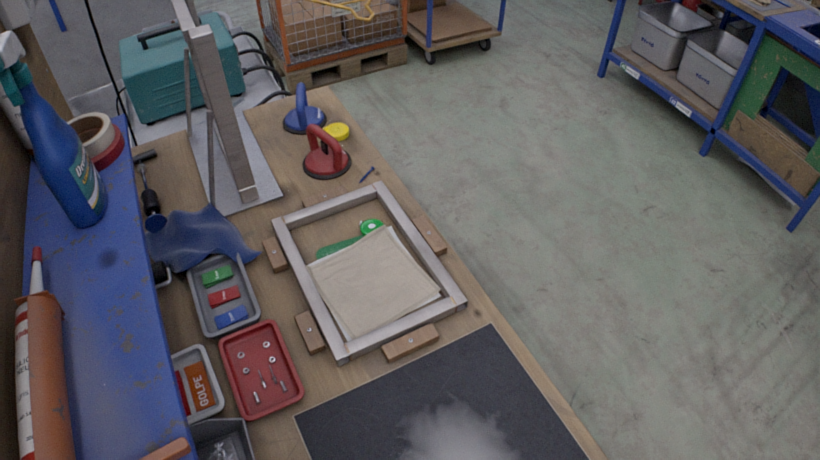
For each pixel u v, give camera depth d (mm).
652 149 2647
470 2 3888
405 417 767
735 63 2654
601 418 1656
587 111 2870
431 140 2657
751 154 2340
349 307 902
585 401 1700
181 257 937
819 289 2005
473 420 764
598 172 2506
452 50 3325
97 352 493
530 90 3004
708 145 2554
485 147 2623
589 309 1957
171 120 1496
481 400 786
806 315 1912
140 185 1123
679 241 2199
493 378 812
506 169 2508
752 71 2178
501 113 2832
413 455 727
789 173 2174
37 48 903
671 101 2677
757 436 1573
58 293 542
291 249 964
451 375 815
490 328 875
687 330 1884
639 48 2881
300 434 749
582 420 1653
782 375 1729
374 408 777
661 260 2124
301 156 1187
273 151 1200
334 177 1132
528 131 2723
